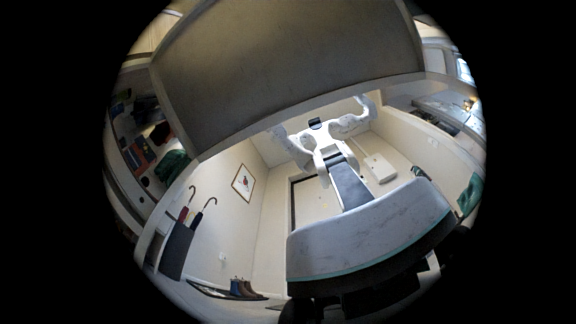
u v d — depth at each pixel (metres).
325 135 0.837
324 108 2.319
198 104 0.482
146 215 0.252
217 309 0.141
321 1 0.254
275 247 1.314
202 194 1.038
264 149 2.753
